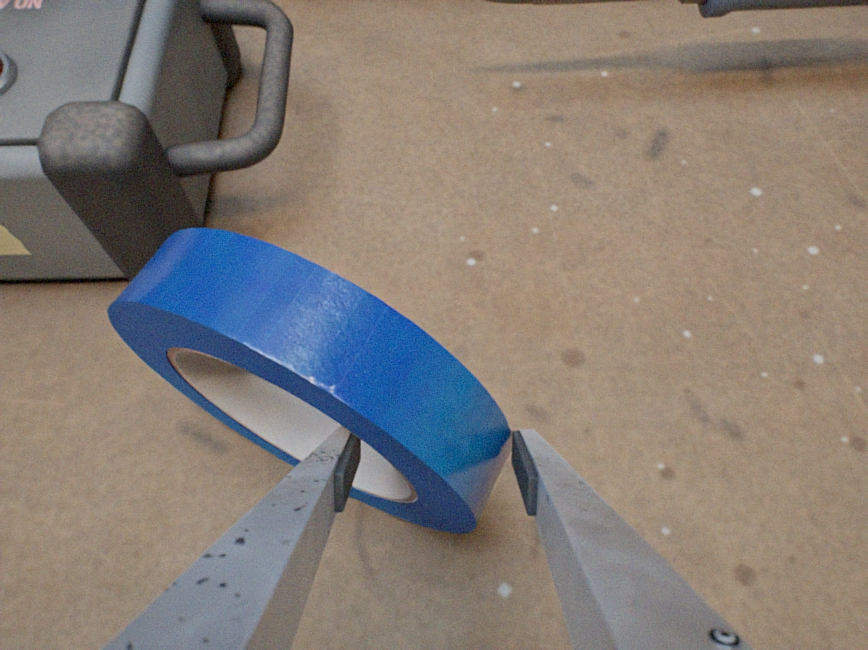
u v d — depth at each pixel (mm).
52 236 237
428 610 215
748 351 261
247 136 239
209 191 298
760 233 289
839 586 220
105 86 214
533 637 211
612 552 100
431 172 304
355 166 306
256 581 90
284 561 96
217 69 301
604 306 271
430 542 225
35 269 256
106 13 232
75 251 246
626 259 282
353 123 319
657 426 246
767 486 235
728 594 218
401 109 323
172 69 245
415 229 289
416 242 285
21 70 217
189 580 90
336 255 282
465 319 267
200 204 273
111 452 240
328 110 323
